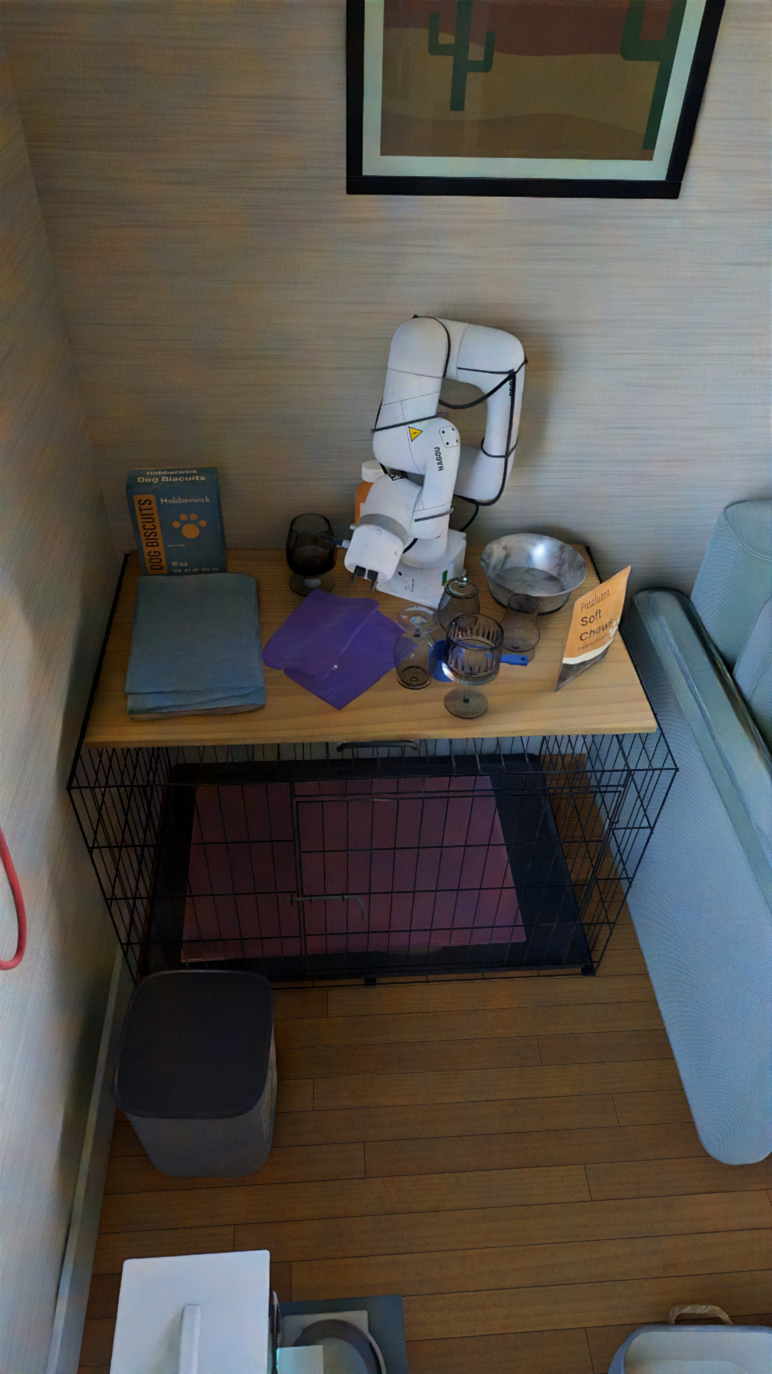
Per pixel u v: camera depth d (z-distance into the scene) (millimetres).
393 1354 1307
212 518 1519
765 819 1309
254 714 1352
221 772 2101
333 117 1229
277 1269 1383
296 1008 1695
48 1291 1206
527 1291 1372
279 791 2057
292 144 1249
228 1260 1084
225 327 1421
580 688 1416
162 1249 1398
